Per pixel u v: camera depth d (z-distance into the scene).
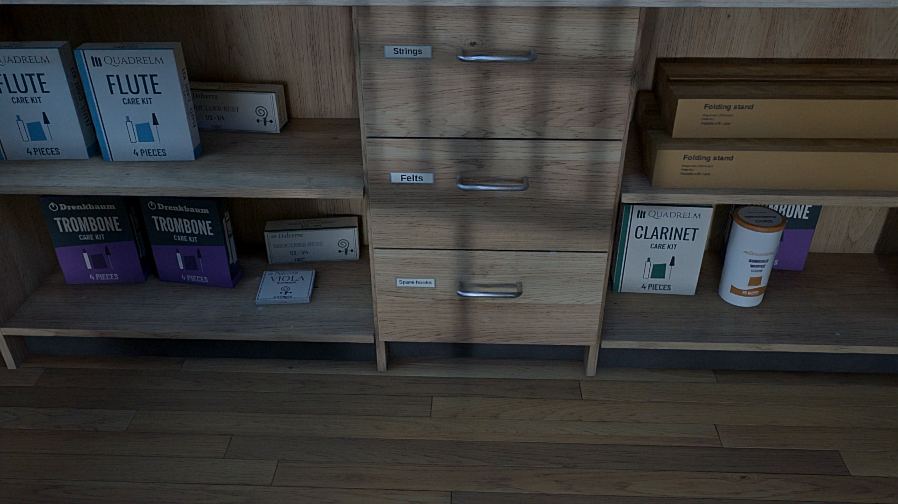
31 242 1.530
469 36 1.094
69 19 1.450
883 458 1.273
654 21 1.407
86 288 1.549
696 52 1.435
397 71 1.127
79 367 1.492
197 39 1.461
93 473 1.251
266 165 1.331
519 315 1.365
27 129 1.325
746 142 1.235
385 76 1.132
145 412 1.379
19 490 1.221
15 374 1.474
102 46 1.256
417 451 1.292
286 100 1.521
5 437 1.325
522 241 1.280
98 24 1.453
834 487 1.219
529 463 1.267
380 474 1.247
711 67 1.368
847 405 1.388
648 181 1.266
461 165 1.207
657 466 1.260
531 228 1.265
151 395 1.420
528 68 1.116
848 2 1.019
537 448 1.297
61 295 1.527
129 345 1.507
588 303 1.344
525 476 1.242
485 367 1.487
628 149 1.387
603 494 1.209
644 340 1.388
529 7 1.068
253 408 1.388
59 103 1.300
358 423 1.352
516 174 1.212
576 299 1.341
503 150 1.190
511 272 1.315
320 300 1.507
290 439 1.318
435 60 1.115
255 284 1.560
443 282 1.332
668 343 1.386
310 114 1.536
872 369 1.463
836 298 1.506
